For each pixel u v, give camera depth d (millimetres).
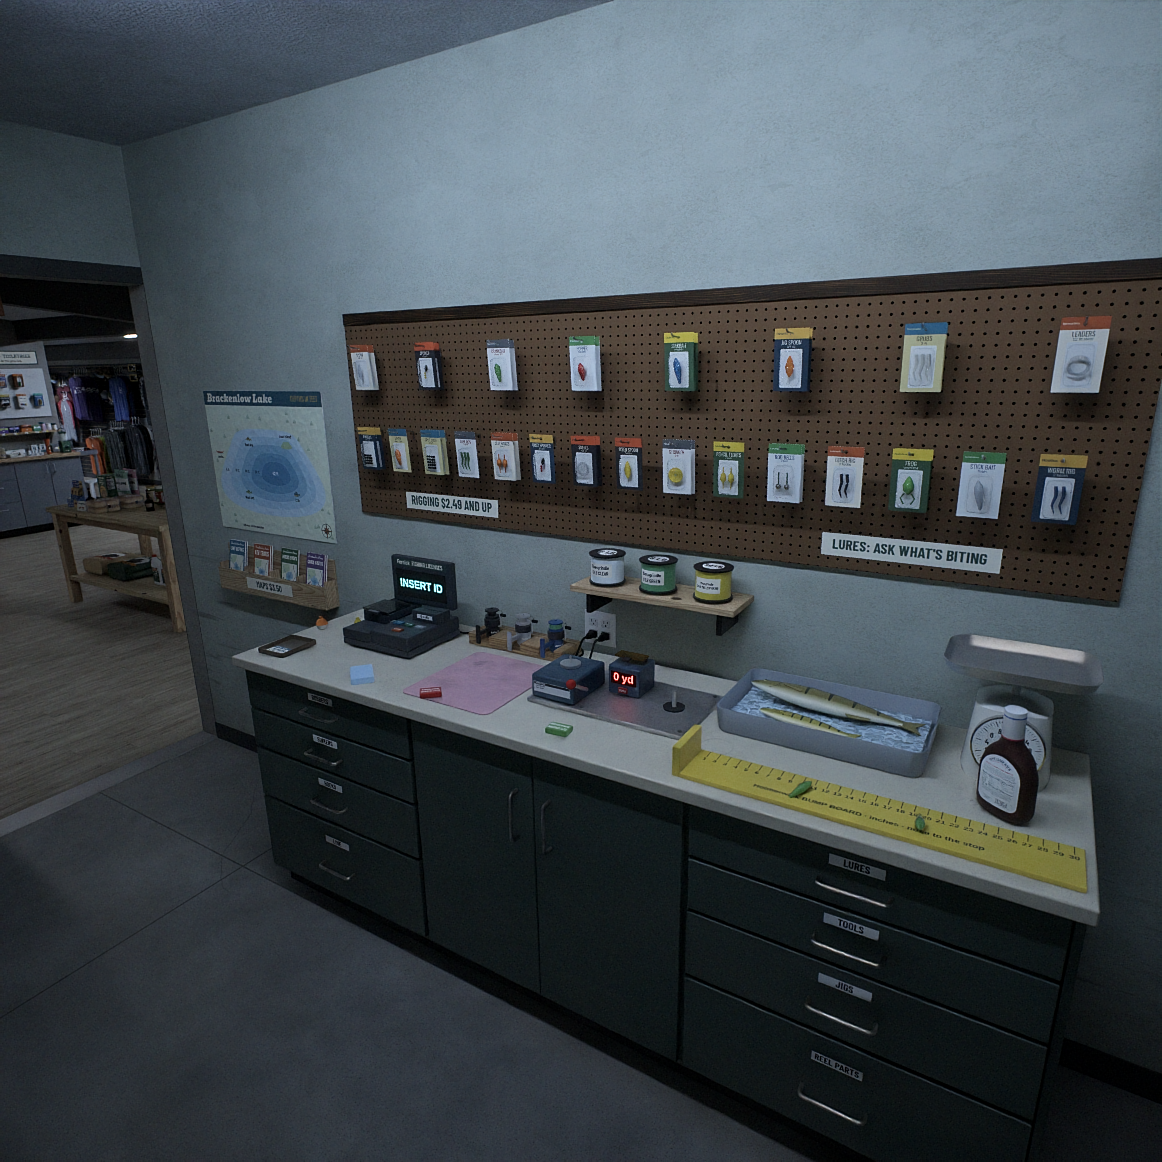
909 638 1965
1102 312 1582
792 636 2132
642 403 2183
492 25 2092
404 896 2362
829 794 1629
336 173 2586
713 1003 1813
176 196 3049
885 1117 1638
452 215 2382
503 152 2234
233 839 3063
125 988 2334
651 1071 2030
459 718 2036
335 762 2340
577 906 1973
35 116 2769
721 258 1978
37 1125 1914
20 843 3062
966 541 1825
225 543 3461
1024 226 1626
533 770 1936
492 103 2214
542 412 2370
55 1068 2070
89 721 4121
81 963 2435
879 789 1666
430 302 2511
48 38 2124
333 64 2341
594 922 1955
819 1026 1670
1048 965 1376
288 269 2819
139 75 2401
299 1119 1917
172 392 3390
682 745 1720
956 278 1698
